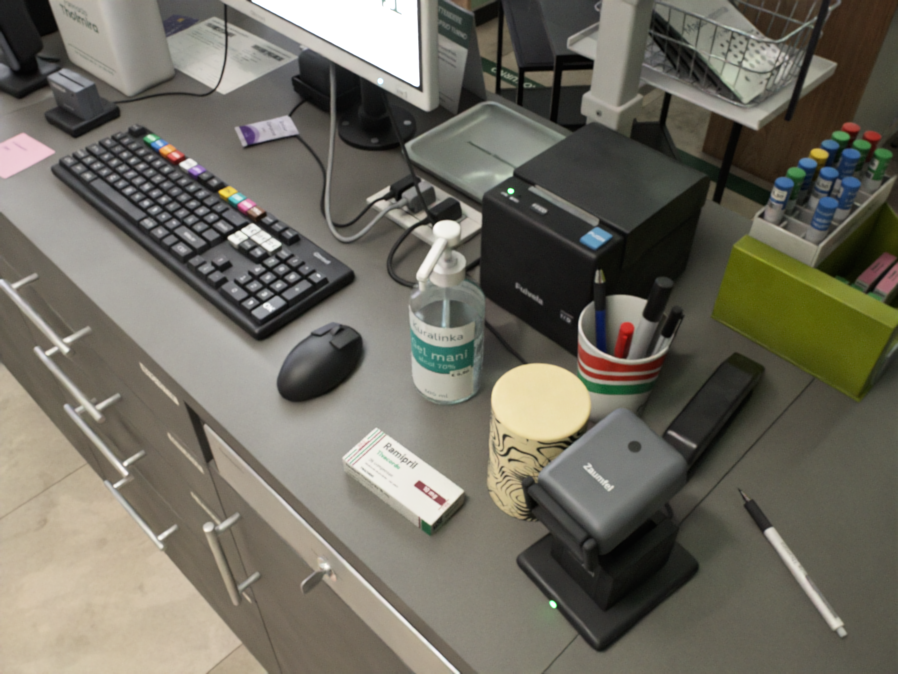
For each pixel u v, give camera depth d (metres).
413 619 0.695
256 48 1.338
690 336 0.894
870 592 0.691
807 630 0.669
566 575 0.686
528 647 0.661
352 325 0.909
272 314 0.889
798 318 0.829
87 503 1.845
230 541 1.108
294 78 1.223
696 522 0.738
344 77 1.185
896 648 0.658
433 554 0.718
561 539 0.585
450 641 0.665
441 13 1.158
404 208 1.036
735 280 0.861
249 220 1.009
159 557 1.753
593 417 0.808
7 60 1.206
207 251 0.970
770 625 0.672
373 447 0.768
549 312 0.861
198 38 1.362
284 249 0.957
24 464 1.918
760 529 0.729
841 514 0.742
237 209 1.024
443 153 1.119
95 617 1.662
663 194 0.831
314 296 0.919
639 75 0.959
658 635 0.667
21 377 1.887
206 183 1.050
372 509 0.749
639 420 0.595
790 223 0.836
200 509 1.144
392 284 0.954
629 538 0.638
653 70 1.015
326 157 1.129
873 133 0.861
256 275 0.927
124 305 0.933
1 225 1.108
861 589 0.693
